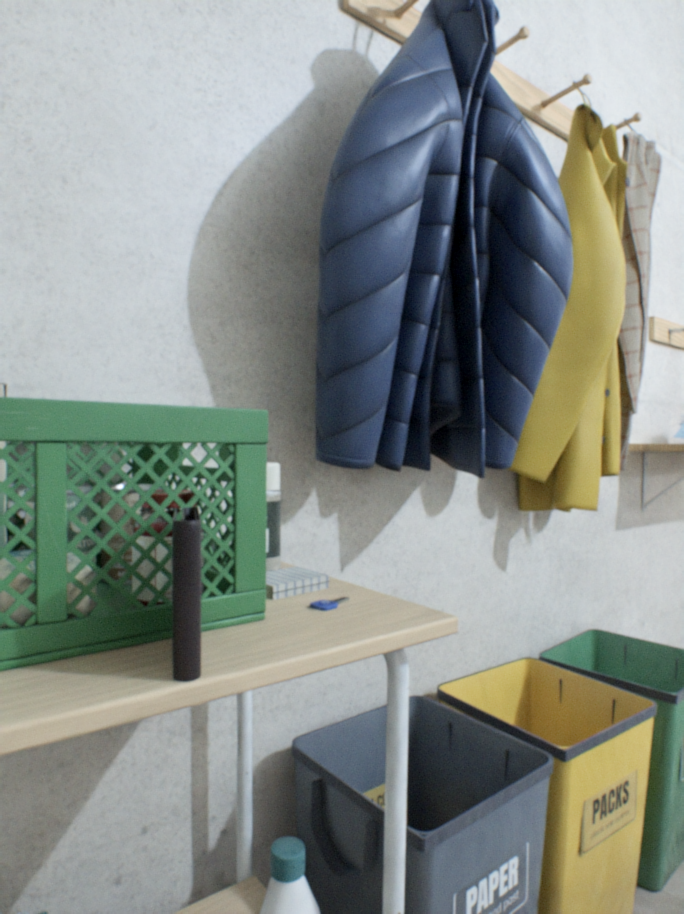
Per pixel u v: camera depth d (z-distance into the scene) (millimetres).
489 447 1067
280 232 924
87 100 742
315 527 981
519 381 1020
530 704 1268
